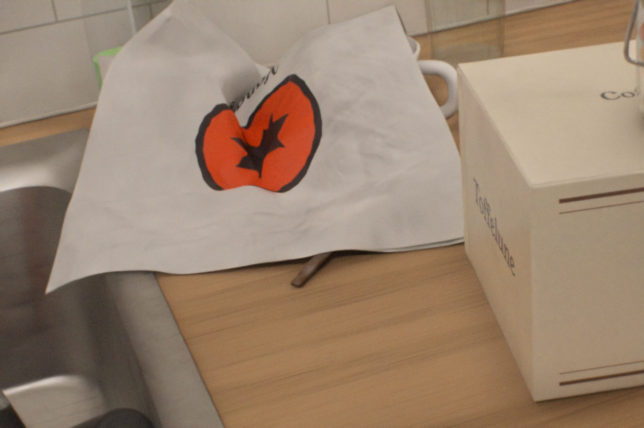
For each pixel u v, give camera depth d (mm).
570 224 519
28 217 842
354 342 625
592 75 606
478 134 606
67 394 880
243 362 619
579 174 512
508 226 565
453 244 705
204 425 571
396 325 635
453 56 977
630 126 549
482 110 587
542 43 982
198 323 657
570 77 607
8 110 938
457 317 636
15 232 844
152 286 692
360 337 629
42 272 860
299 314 654
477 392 577
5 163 870
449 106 819
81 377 890
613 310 544
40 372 891
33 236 848
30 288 863
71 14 922
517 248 552
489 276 632
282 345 629
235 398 592
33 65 929
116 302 681
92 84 952
